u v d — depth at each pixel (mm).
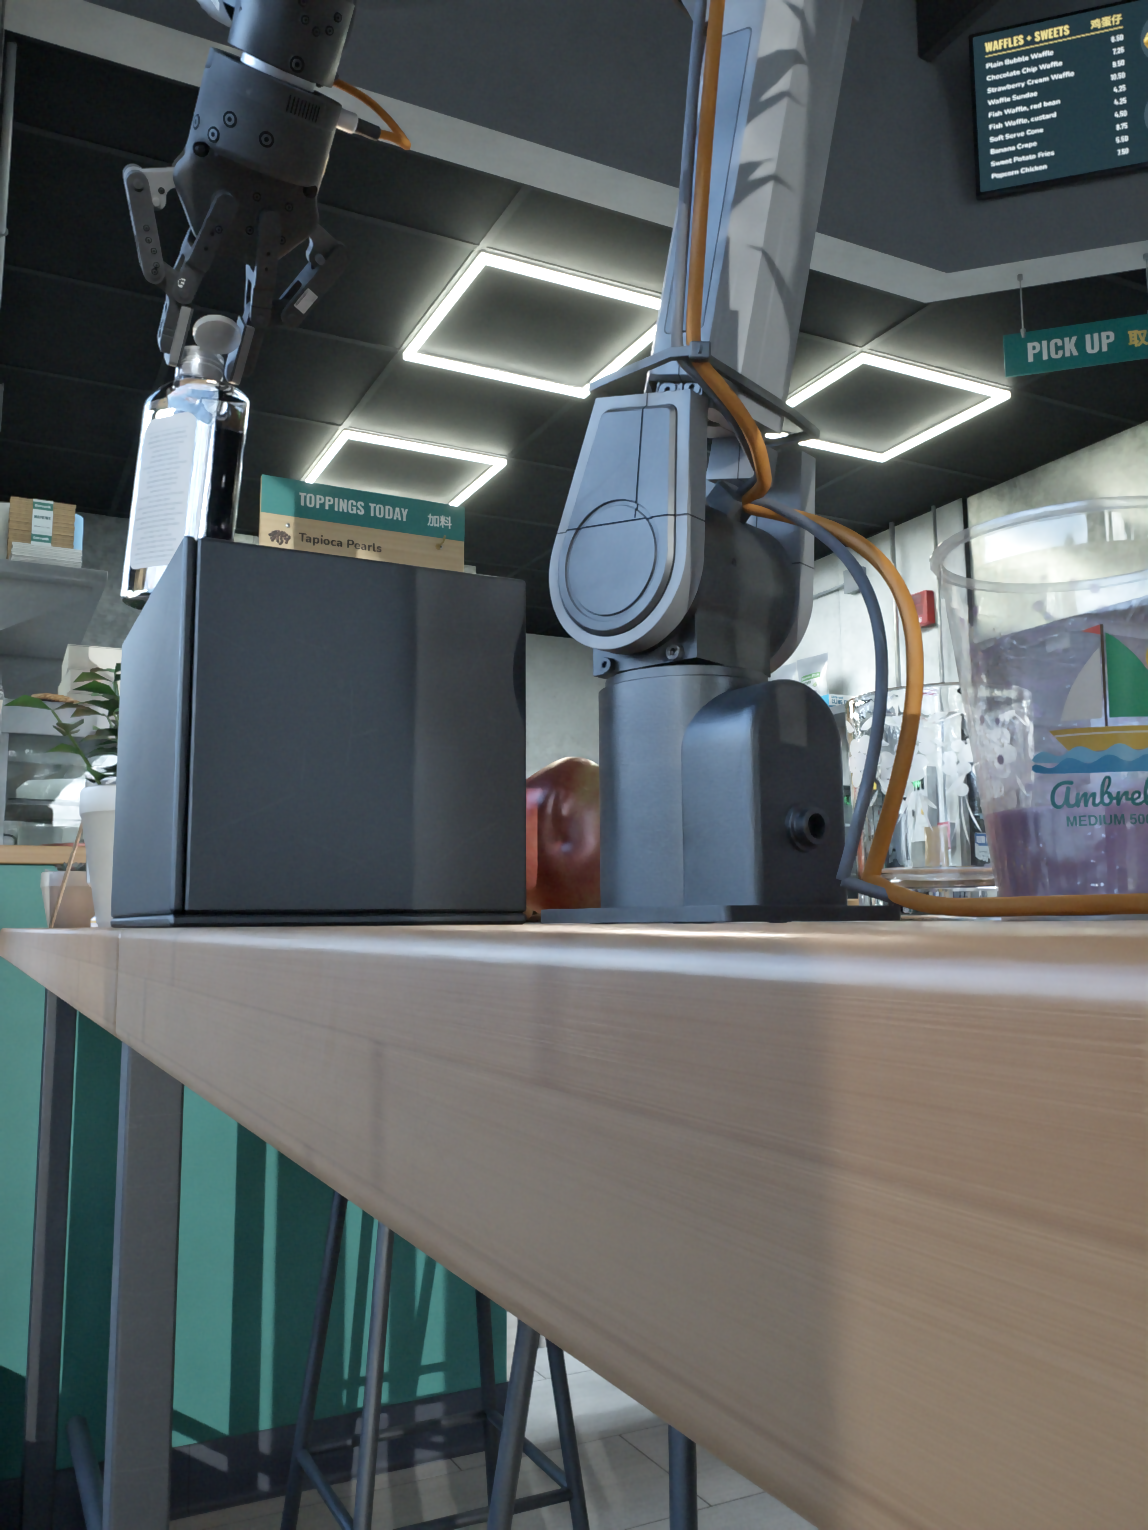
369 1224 2086
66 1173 1642
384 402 3890
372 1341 1418
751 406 422
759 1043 85
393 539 2314
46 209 2829
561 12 2660
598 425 421
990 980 67
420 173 2704
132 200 672
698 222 387
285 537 2217
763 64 412
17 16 2215
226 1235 1978
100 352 3536
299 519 2234
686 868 395
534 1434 2181
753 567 424
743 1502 1919
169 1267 850
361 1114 166
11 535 3212
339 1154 174
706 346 388
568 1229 109
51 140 2581
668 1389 93
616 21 2727
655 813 402
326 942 188
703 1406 89
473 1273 129
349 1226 2070
